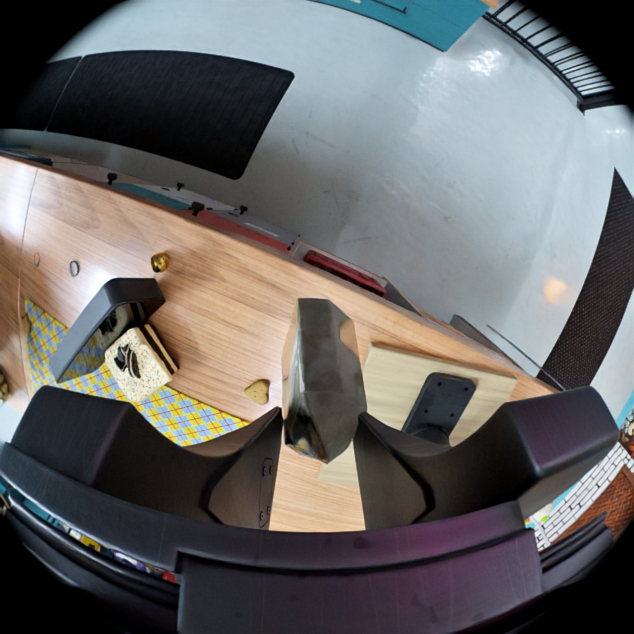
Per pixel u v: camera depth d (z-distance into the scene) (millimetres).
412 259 1241
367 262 1245
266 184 1135
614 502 1200
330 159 1104
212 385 355
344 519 452
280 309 324
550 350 1403
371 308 324
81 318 236
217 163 1088
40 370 353
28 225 274
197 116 1008
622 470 1320
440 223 1188
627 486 1144
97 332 240
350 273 979
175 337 334
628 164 957
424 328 332
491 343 1010
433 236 1207
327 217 1184
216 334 333
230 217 764
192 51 883
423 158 1096
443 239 1211
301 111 1031
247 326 330
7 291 306
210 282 313
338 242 1218
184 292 316
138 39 796
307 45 909
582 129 946
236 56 917
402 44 895
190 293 316
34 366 350
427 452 60
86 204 275
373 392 340
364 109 1027
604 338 1391
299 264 320
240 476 65
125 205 280
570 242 1192
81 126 946
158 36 812
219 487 50
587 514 1464
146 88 927
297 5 807
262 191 1144
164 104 971
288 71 957
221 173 1109
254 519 75
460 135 1050
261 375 350
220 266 307
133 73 879
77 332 238
